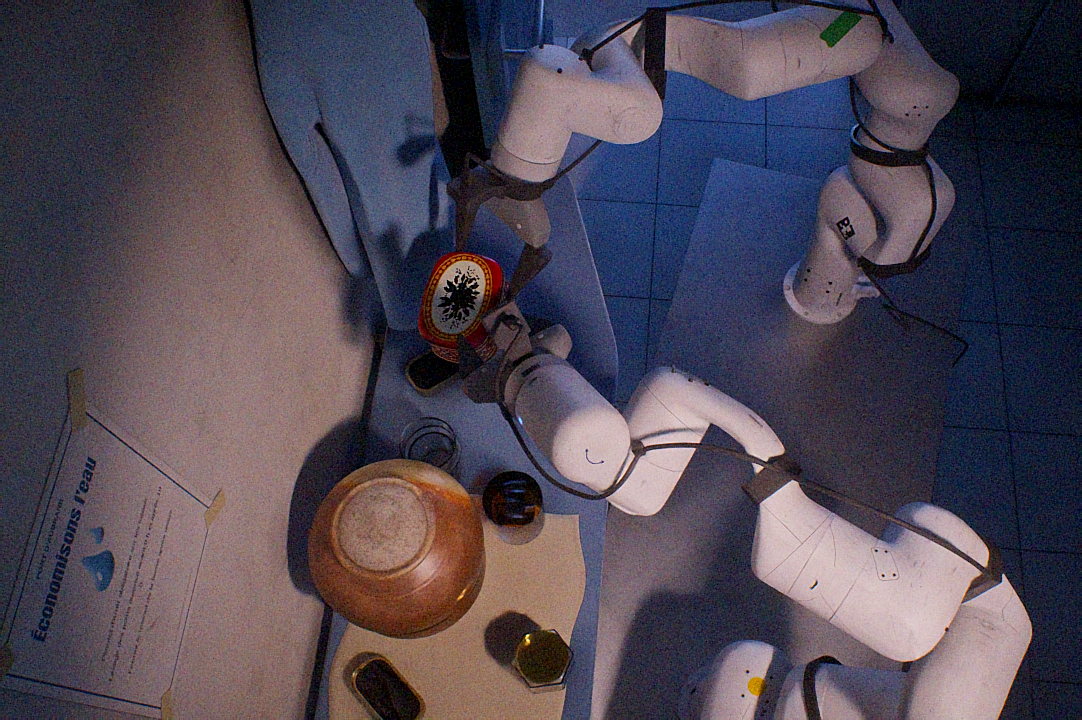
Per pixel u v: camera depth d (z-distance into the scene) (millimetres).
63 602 683
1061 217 2563
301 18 900
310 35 918
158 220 791
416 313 1334
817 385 1544
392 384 1452
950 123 2713
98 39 676
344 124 1010
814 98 2771
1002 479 2259
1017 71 2628
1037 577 2156
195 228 861
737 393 1545
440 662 1273
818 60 992
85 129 671
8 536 615
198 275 875
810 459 1491
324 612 1347
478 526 1123
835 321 1586
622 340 2464
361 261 1301
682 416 848
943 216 1237
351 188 1132
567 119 962
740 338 1586
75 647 702
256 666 1091
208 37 853
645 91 959
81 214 676
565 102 946
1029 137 2681
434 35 1769
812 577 797
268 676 1133
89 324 698
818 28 983
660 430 851
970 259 2520
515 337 865
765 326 1594
